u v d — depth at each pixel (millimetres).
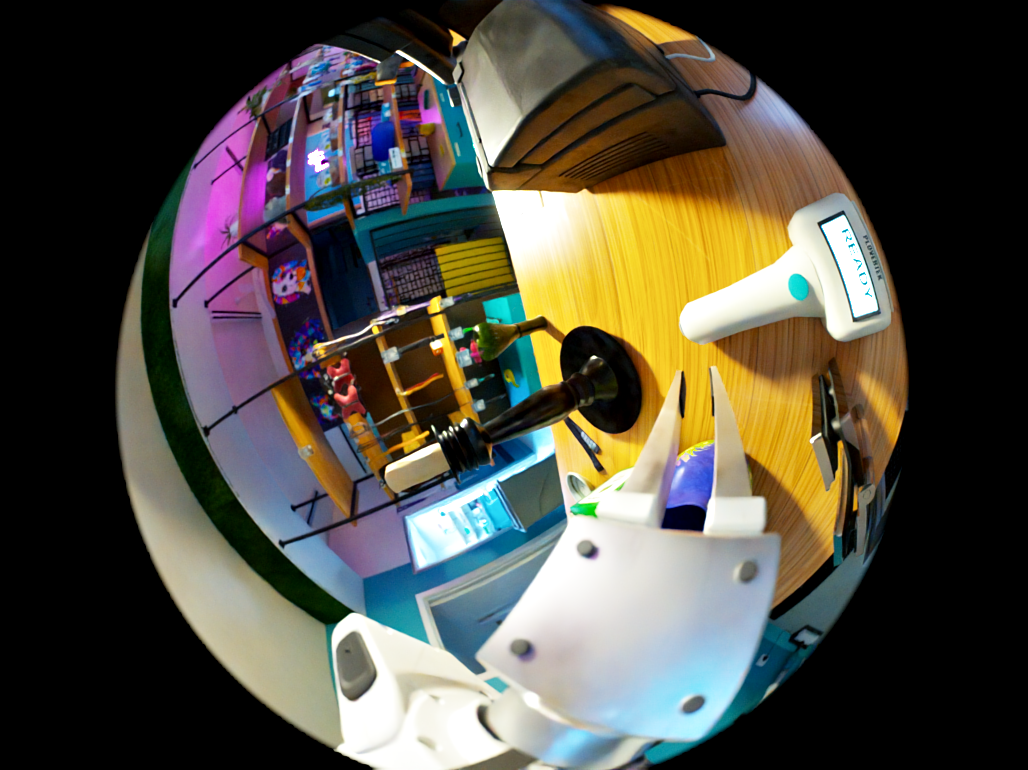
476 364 2044
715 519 52
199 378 686
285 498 1420
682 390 125
